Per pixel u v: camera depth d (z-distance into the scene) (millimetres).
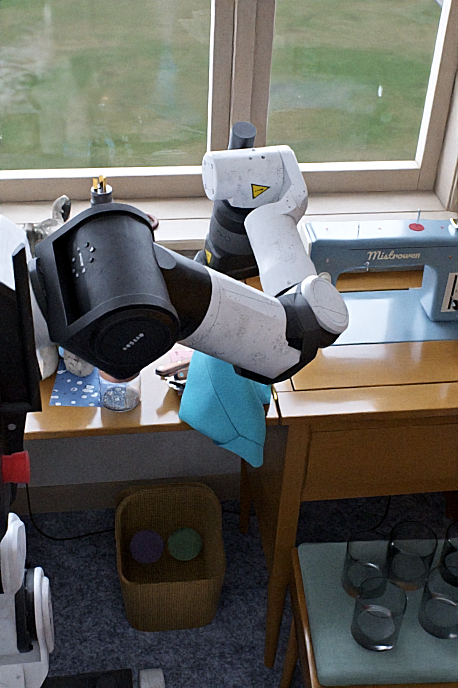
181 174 1954
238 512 2391
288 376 1116
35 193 1936
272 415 1557
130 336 871
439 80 1898
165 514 2255
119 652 2051
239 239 1303
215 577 1992
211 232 1333
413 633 1549
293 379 1636
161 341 889
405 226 1695
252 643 2082
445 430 1646
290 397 1597
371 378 1647
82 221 925
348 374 1654
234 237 1302
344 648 1521
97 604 2151
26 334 840
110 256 887
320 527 2367
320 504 2431
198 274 955
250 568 2252
